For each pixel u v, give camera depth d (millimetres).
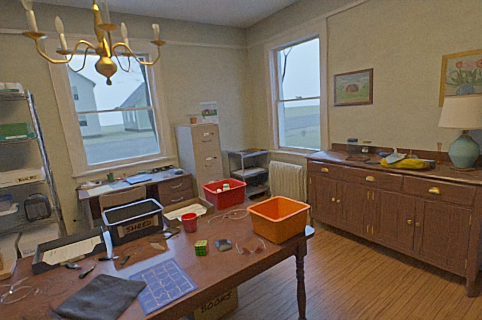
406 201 2064
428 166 1960
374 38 2495
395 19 2316
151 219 1586
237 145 4245
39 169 2417
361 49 2620
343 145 2934
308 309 1858
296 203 1545
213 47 3788
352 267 2275
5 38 2499
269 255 1278
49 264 1305
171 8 3051
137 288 1098
